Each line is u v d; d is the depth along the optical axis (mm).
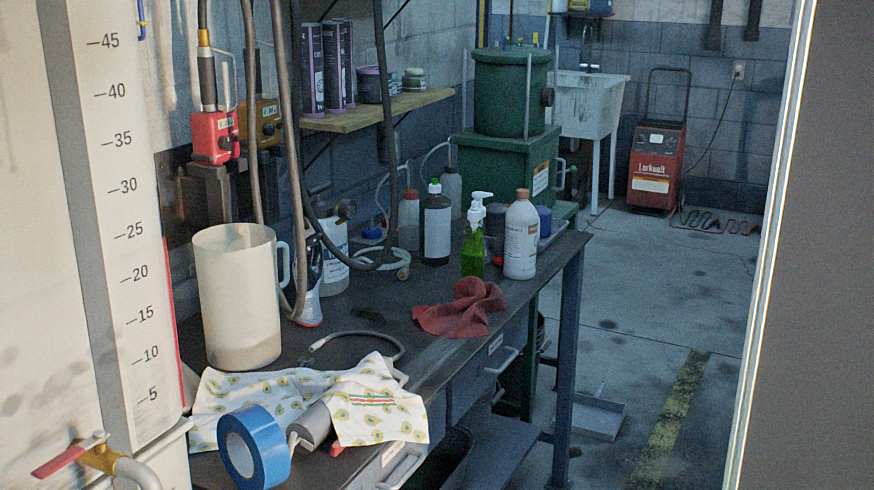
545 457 2940
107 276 968
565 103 5316
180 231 1882
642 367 3562
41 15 832
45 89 853
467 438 2471
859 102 1003
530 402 2980
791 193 1073
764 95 5306
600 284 4415
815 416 1149
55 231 893
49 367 915
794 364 1141
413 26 2699
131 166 973
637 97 5684
